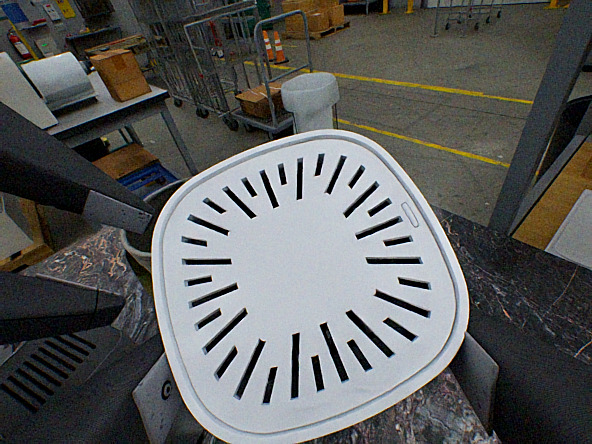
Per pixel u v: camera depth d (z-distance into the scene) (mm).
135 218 155
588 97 1348
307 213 93
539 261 407
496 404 65
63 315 103
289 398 75
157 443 73
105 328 218
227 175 101
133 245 457
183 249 92
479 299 380
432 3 6530
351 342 216
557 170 704
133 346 219
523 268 403
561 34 319
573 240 529
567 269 391
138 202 154
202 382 78
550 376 57
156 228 94
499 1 5680
